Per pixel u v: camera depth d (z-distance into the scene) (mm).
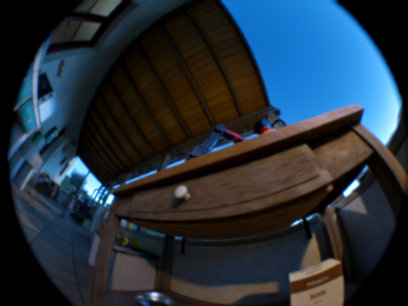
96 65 792
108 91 1642
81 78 700
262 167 199
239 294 283
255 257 431
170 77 1584
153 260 563
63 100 600
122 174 3027
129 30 631
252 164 220
